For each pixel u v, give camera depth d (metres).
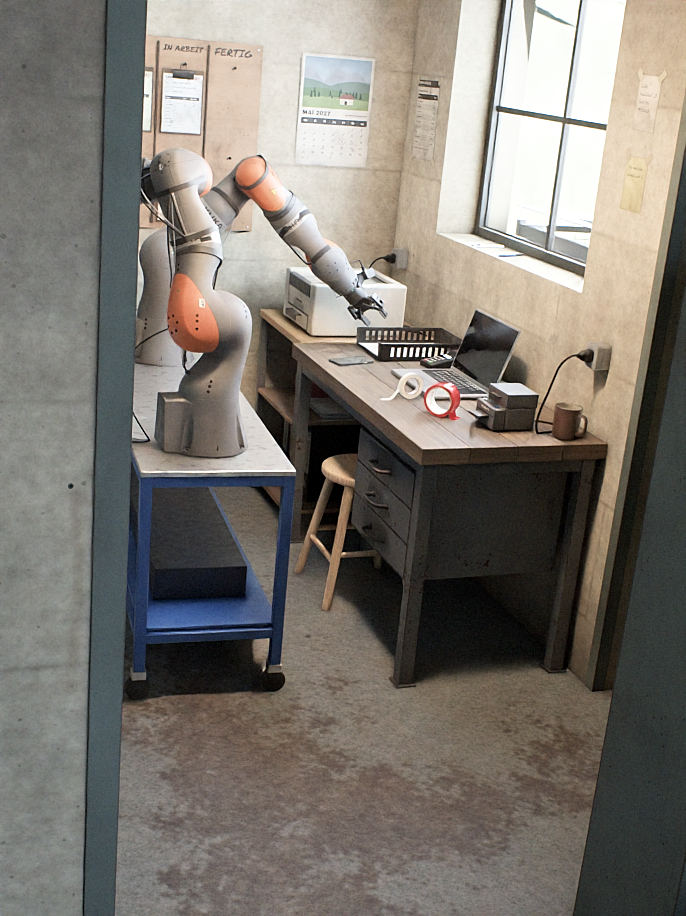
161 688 3.574
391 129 4.966
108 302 1.568
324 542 4.723
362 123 4.911
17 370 1.561
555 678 3.844
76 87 1.473
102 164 1.512
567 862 2.963
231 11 4.608
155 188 3.366
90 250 1.542
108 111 1.492
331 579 4.143
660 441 2.299
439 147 4.694
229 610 3.598
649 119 3.413
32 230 1.511
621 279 3.567
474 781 3.259
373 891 2.799
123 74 1.484
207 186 3.460
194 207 3.366
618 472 3.610
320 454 4.847
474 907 2.777
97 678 1.738
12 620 1.669
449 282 4.645
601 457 3.653
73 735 1.758
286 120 4.811
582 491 3.695
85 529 1.662
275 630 3.541
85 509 1.652
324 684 3.680
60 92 1.469
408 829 3.033
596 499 3.727
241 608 3.617
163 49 4.556
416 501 3.536
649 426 3.523
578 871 2.934
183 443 3.446
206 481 3.335
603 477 3.687
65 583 1.678
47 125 1.477
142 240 4.777
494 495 3.655
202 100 4.656
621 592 3.692
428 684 3.736
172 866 2.820
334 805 3.101
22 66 1.446
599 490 3.709
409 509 3.592
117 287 1.566
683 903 2.300
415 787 3.208
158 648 3.802
